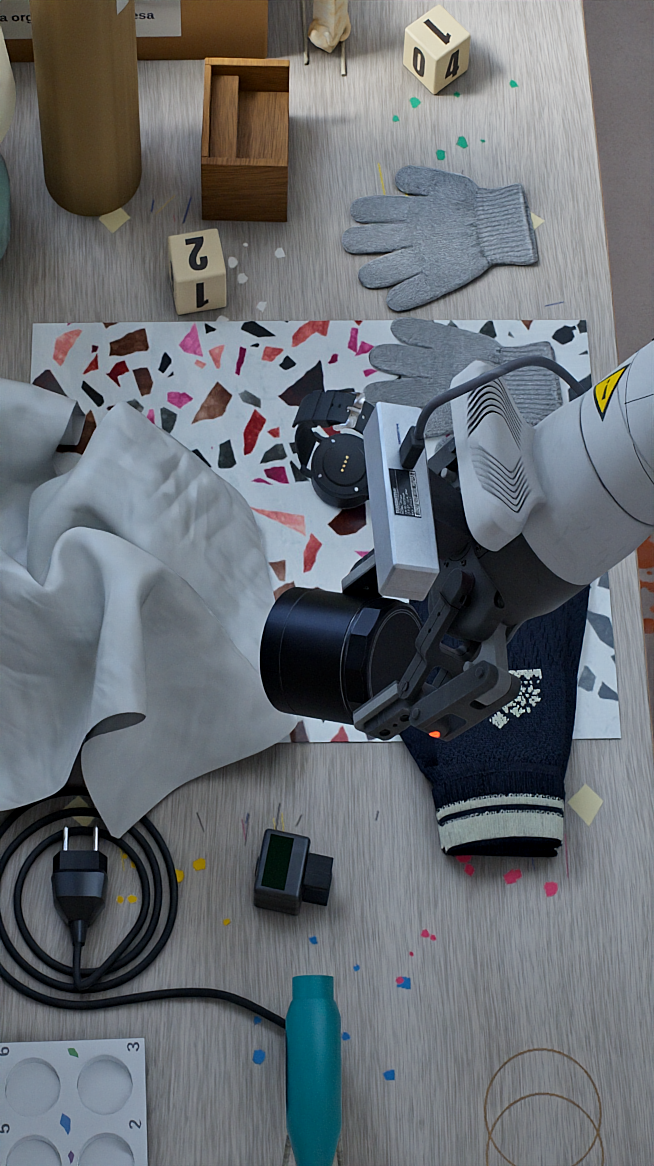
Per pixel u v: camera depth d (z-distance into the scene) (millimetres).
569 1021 1544
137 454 1644
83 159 1776
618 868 1590
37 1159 1506
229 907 1582
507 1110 1518
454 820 1583
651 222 2743
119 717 1534
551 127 1858
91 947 1571
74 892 1564
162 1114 1521
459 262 1795
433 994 1554
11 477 1704
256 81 1827
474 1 1915
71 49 1688
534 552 1276
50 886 1590
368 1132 1514
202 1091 1527
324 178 1838
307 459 1709
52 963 1561
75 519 1638
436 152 1848
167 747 1611
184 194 1833
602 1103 1519
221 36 1870
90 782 1588
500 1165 1503
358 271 1800
